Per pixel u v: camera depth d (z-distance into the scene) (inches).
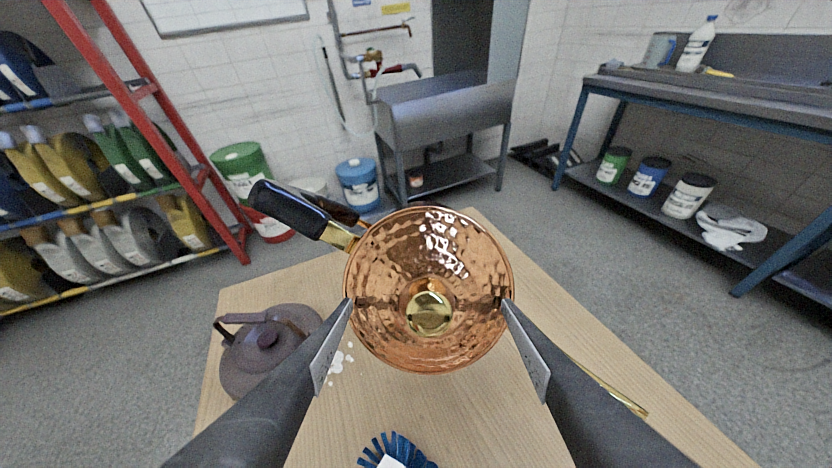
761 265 47.59
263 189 5.51
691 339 47.41
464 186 93.52
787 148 52.76
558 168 81.39
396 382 17.13
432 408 15.83
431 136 67.90
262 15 58.70
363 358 18.54
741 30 53.36
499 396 15.94
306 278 24.81
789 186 54.02
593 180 75.64
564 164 79.83
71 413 48.81
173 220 62.67
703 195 55.96
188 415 46.49
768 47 50.60
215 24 56.90
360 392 16.90
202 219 70.75
